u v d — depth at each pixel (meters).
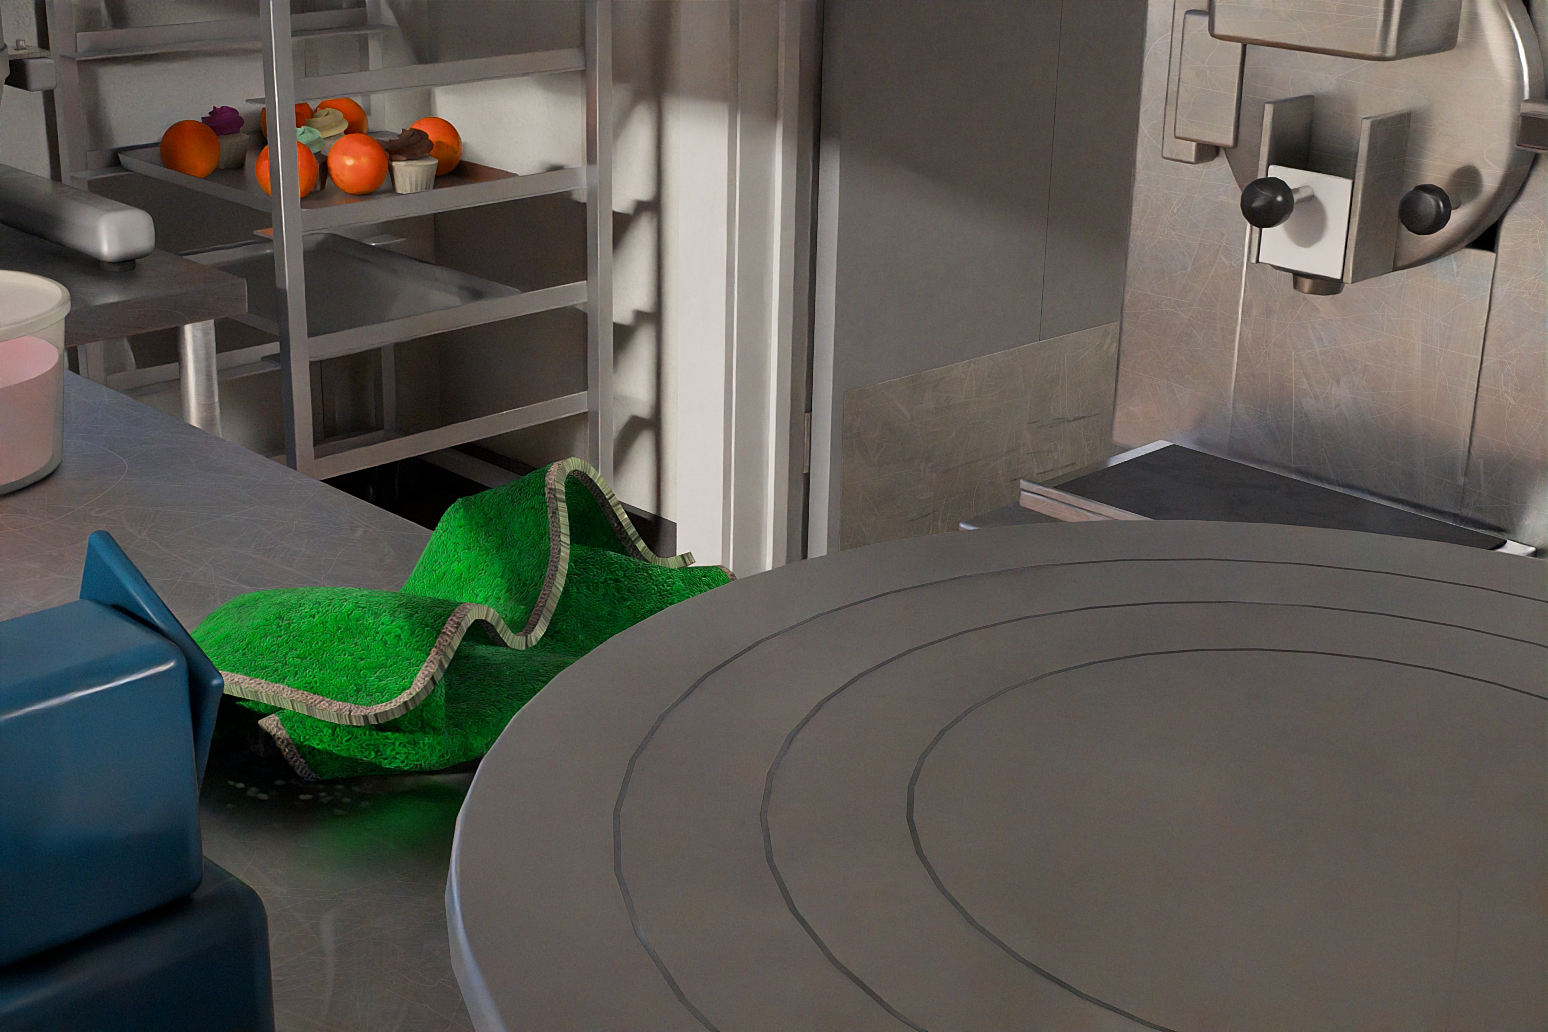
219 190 2.699
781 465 3.048
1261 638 0.444
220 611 0.665
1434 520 1.637
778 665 0.426
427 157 2.748
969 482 3.300
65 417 0.941
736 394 2.962
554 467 0.691
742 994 0.316
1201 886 0.348
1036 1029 0.309
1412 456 1.654
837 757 0.388
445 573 0.704
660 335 3.043
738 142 2.841
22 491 0.852
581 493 0.707
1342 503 1.668
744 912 0.337
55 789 0.411
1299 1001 0.317
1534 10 1.504
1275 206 1.506
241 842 0.593
